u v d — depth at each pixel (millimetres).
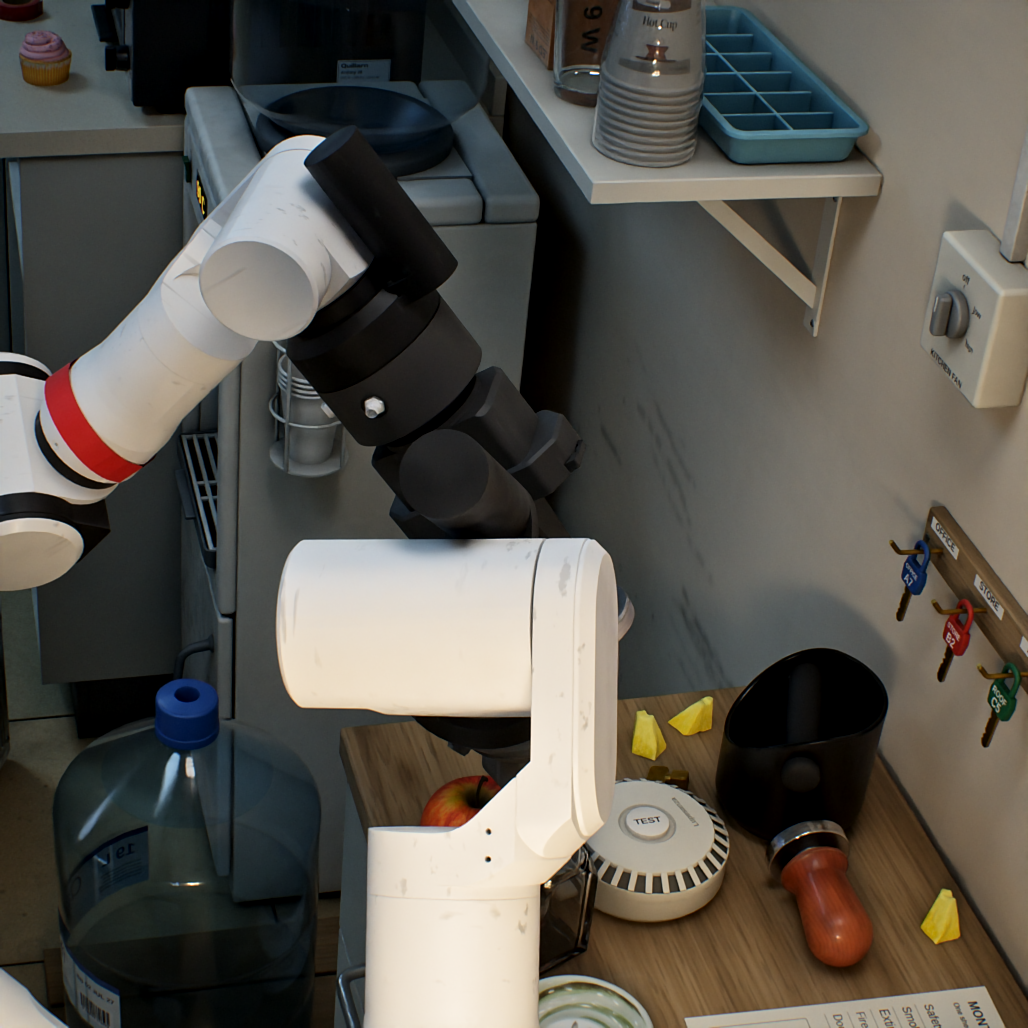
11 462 1193
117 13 2419
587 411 2223
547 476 1150
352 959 1571
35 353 2429
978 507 1390
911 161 1448
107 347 1170
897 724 1534
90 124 2292
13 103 2326
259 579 2243
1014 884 1371
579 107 1543
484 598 748
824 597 1650
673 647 2008
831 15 1557
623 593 1220
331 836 2482
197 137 2159
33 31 2521
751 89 1544
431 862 737
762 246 1579
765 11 1678
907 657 1511
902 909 1399
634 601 2114
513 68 1601
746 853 1435
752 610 1802
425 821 1369
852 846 1450
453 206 2056
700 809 1409
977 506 1391
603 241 2129
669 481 1987
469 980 732
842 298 1578
